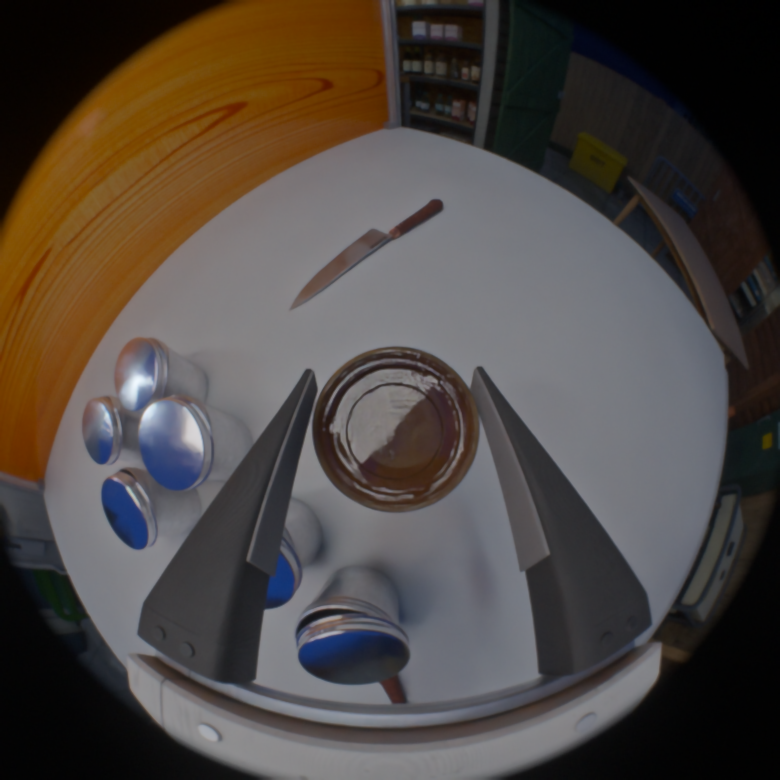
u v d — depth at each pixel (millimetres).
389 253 375
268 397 309
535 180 466
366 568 232
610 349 304
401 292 348
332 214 421
